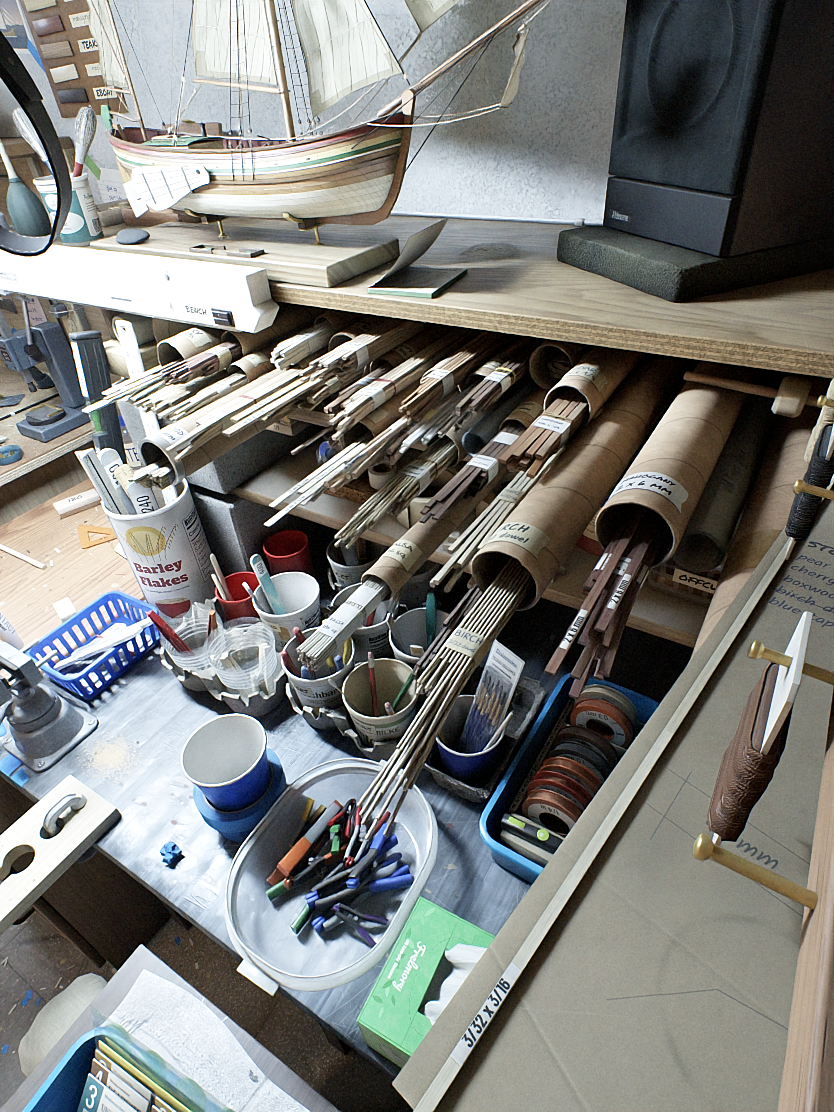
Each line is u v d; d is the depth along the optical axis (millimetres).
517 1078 204
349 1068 1191
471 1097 201
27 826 742
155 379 787
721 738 299
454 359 622
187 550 942
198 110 1038
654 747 295
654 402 587
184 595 974
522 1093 201
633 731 752
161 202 736
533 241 771
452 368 606
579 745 708
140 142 764
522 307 573
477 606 417
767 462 522
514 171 838
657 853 259
